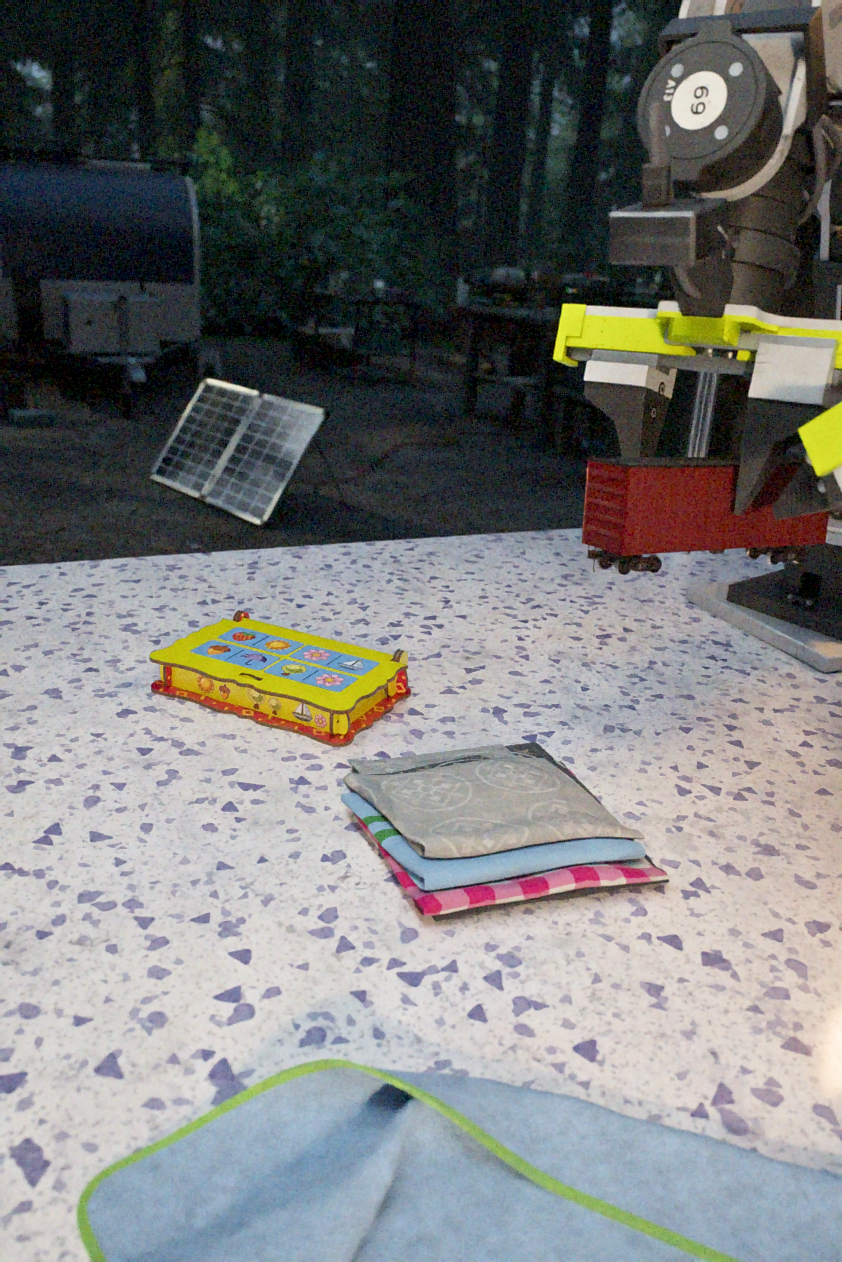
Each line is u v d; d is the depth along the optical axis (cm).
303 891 51.7
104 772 61.5
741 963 48.4
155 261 735.8
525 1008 44.7
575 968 47.4
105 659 77.4
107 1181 34.7
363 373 921.4
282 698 68.8
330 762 64.6
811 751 70.3
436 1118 37.2
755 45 47.1
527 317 645.2
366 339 871.0
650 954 48.7
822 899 53.7
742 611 92.9
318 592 95.0
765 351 50.0
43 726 66.5
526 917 50.8
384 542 111.9
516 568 106.0
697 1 48.7
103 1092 38.7
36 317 663.2
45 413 614.1
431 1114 37.2
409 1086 37.1
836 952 49.6
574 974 47.0
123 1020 42.3
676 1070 41.7
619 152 2986.7
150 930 48.0
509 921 50.5
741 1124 39.1
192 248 743.0
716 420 256.9
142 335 685.7
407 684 73.9
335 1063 37.9
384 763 64.2
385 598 94.6
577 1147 37.0
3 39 2280.3
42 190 698.4
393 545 111.1
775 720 74.7
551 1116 38.0
